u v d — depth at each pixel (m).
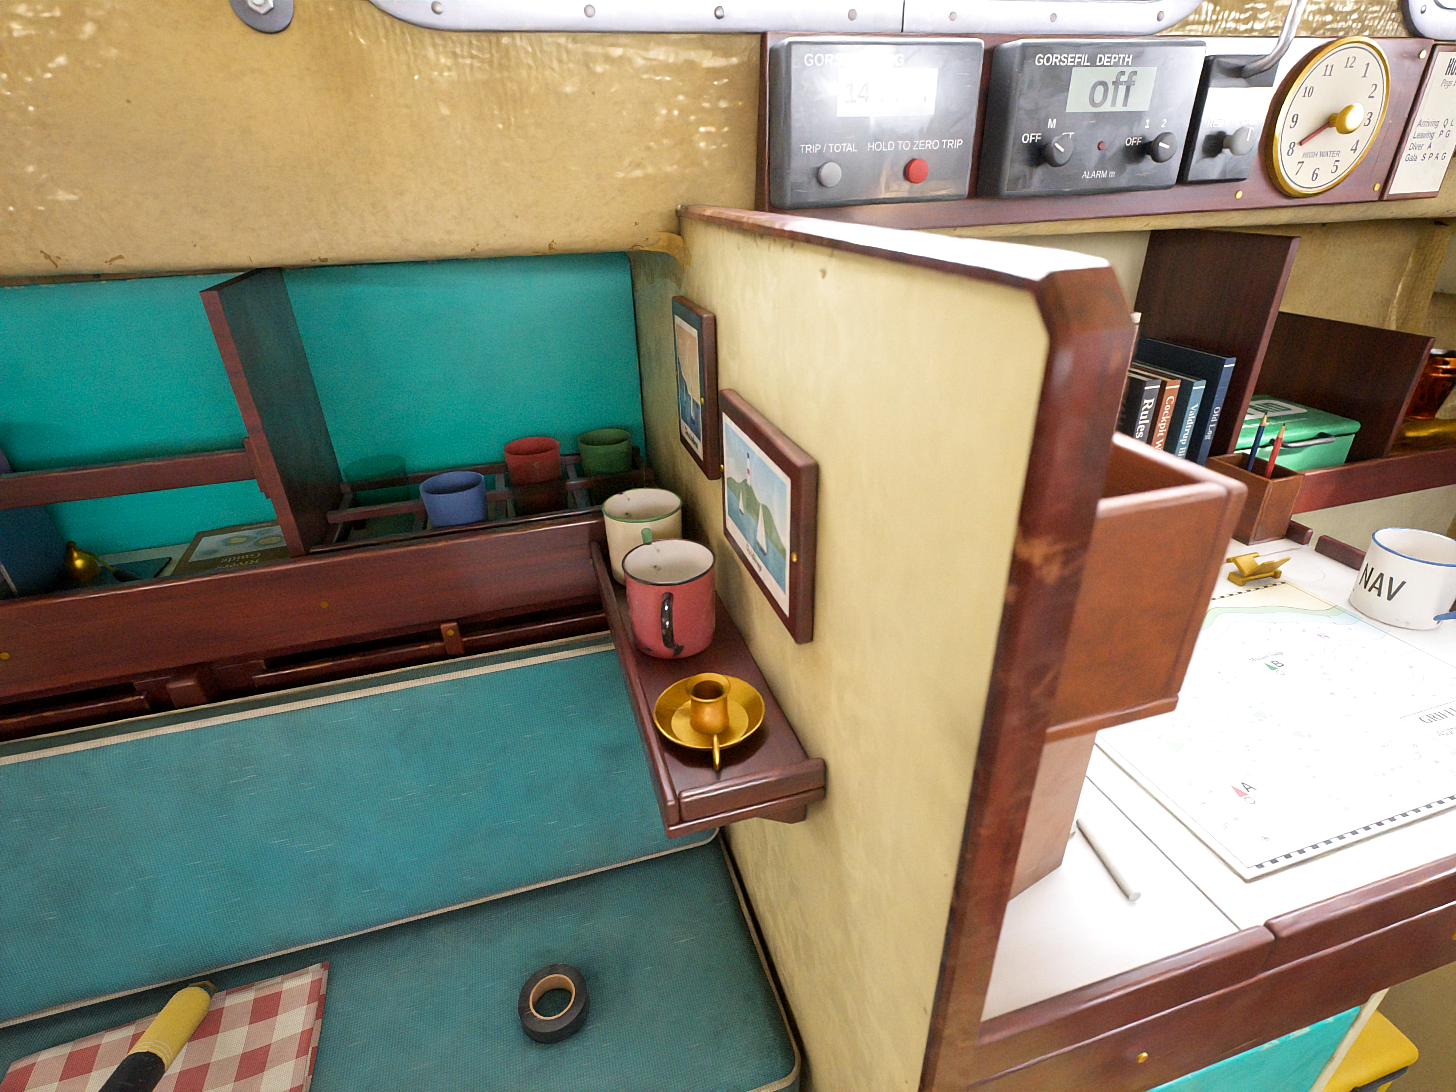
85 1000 0.693
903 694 0.356
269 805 0.693
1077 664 0.303
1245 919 0.480
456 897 0.762
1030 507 0.237
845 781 0.453
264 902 0.711
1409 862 0.514
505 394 0.925
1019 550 0.245
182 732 0.669
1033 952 0.465
